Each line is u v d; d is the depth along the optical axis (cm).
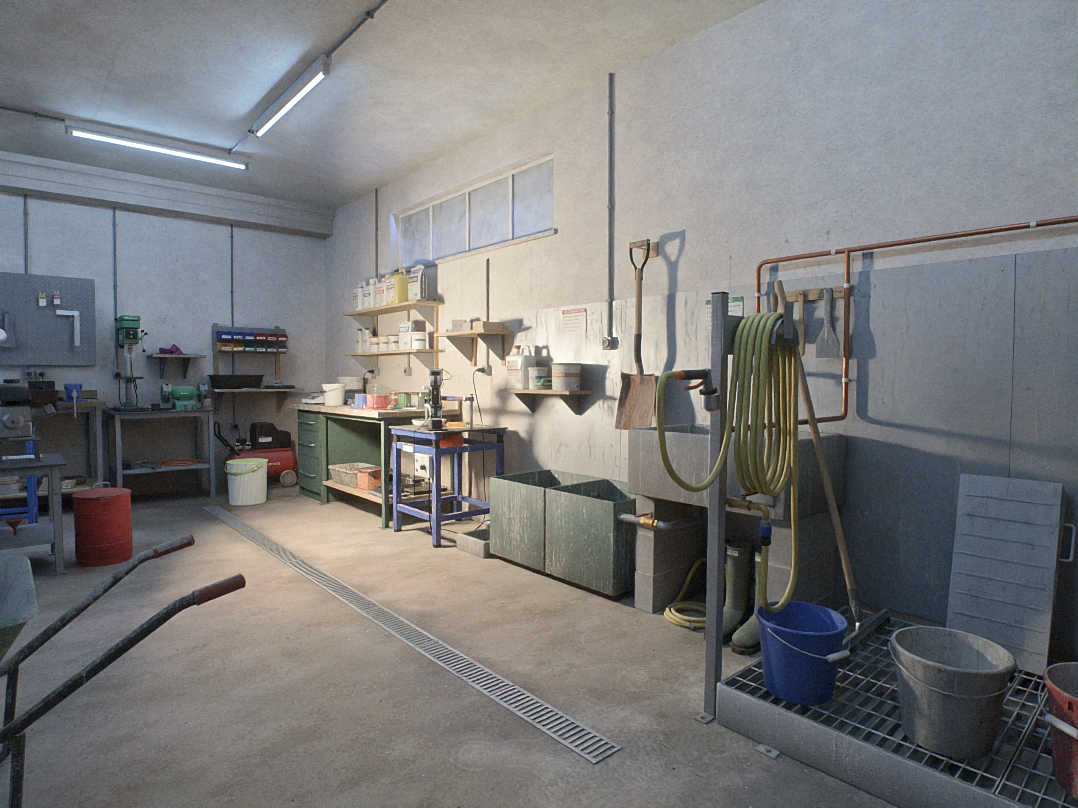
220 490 585.9
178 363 579.3
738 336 190.6
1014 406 216.4
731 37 297.1
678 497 263.6
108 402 542.4
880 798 155.4
